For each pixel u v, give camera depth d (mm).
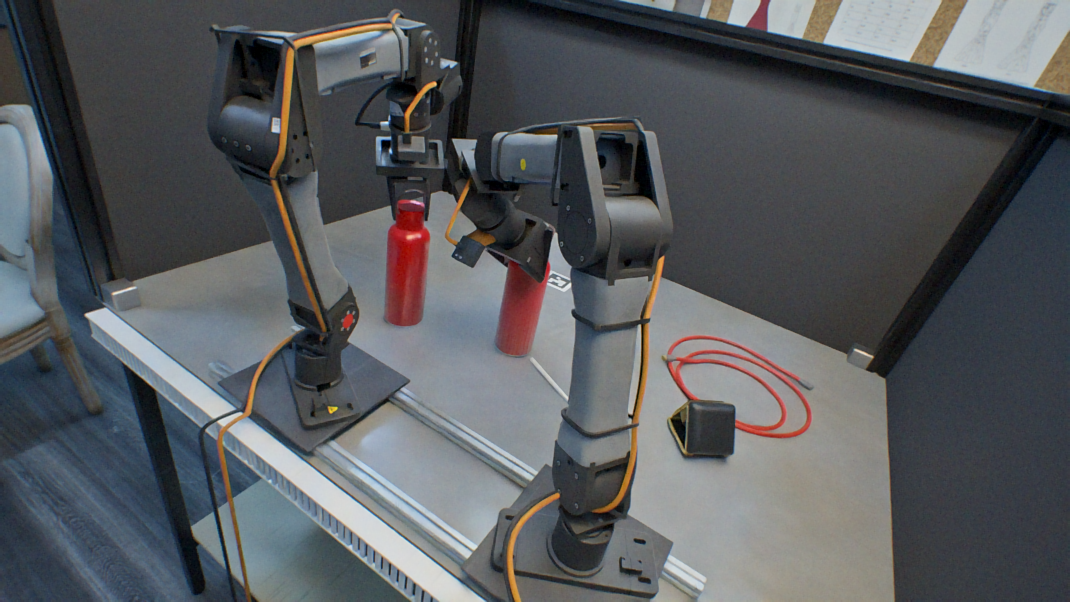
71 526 1420
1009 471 548
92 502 1487
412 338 920
